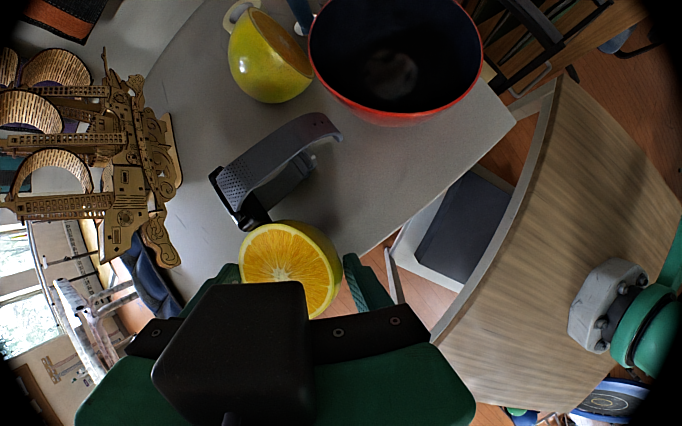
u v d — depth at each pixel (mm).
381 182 164
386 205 165
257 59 103
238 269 138
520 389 199
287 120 175
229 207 119
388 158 161
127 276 1568
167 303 217
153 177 160
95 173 251
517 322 199
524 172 215
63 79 84
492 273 206
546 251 185
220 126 191
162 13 160
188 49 196
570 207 172
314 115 120
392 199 164
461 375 222
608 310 123
